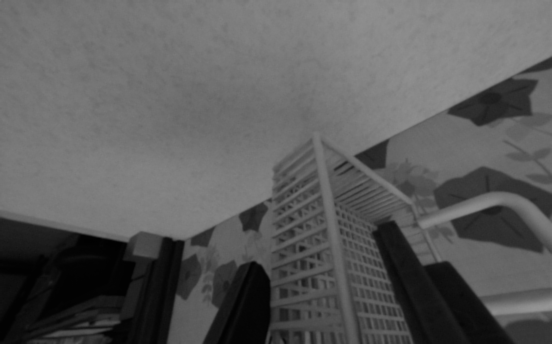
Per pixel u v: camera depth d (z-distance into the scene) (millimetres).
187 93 159
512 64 170
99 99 155
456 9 134
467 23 141
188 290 313
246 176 249
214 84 156
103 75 142
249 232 289
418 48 151
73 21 118
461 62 163
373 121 202
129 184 237
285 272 68
